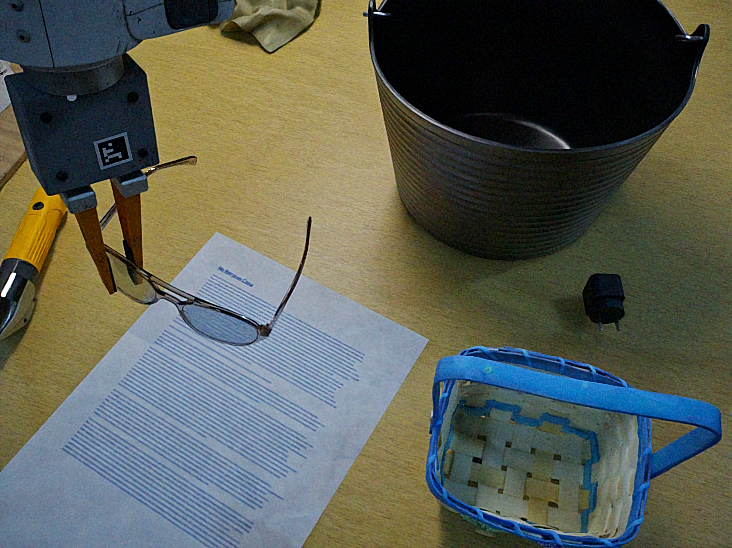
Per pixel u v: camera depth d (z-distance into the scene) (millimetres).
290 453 709
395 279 828
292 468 700
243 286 821
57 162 399
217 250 850
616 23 818
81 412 732
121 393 745
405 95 877
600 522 629
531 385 500
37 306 805
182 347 776
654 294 818
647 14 782
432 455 583
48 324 792
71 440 715
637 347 779
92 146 406
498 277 830
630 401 494
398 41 816
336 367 763
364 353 773
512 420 712
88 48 343
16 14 324
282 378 755
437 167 714
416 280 828
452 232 809
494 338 784
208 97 1002
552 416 696
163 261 841
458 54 899
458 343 781
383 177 918
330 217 880
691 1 1134
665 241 862
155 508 677
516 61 913
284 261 842
